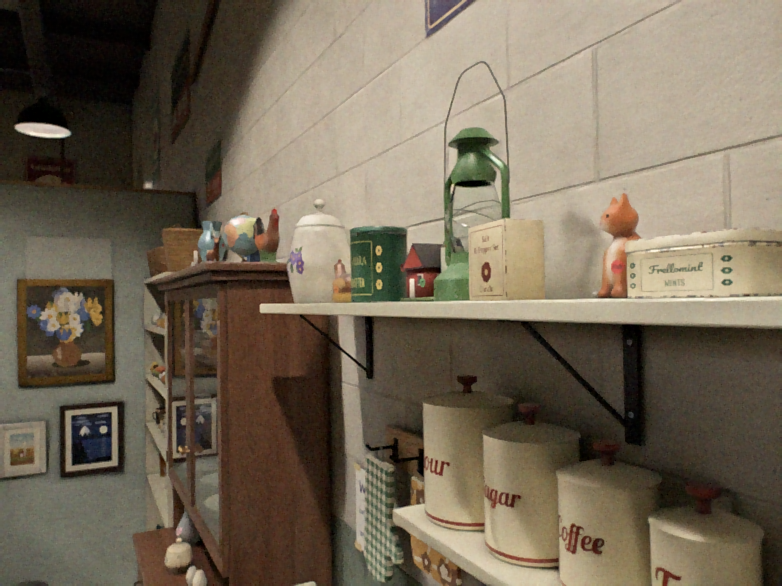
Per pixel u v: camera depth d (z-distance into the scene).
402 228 1.234
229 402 1.733
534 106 1.030
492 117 1.134
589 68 0.919
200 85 3.808
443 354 1.293
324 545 1.854
